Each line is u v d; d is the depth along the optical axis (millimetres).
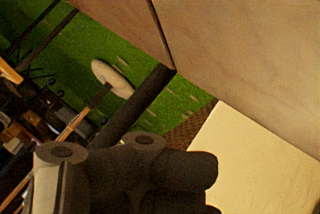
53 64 6174
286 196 783
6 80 6431
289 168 804
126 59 3875
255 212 791
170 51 476
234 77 425
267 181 805
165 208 187
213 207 199
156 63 3484
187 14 388
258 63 374
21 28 5746
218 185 835
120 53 3866
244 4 321
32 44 6110
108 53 4119
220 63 421
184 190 181
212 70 444
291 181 792
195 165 177
